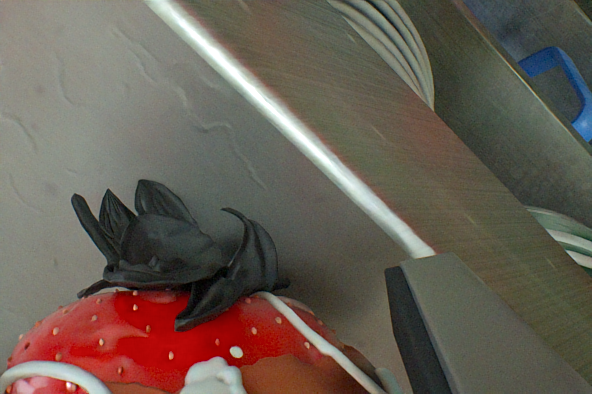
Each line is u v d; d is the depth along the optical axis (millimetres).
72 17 79
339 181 83
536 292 101
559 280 112
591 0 764
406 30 301
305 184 84
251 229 87
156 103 83
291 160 82
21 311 111
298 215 87
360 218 84
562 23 630
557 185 420
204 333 65
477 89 400
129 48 80
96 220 87
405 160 95
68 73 84
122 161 89
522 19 638
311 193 84
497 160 421
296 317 71
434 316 66
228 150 84
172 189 89
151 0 76
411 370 69
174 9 76
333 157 82
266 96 79
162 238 83
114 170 90
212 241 83
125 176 90
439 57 395
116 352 64
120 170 90
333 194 84
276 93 80
